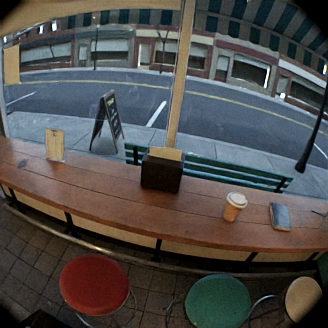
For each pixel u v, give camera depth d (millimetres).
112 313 642
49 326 642
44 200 782
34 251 1362
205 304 679
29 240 1445
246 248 683
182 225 759
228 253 1417
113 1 711
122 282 755
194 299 705
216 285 767
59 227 1668
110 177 971
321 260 1253
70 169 984
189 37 807
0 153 1017
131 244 1567
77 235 1631
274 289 1238
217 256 1461
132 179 979
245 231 745
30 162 985
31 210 1717
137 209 810
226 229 753
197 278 1405
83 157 1097
